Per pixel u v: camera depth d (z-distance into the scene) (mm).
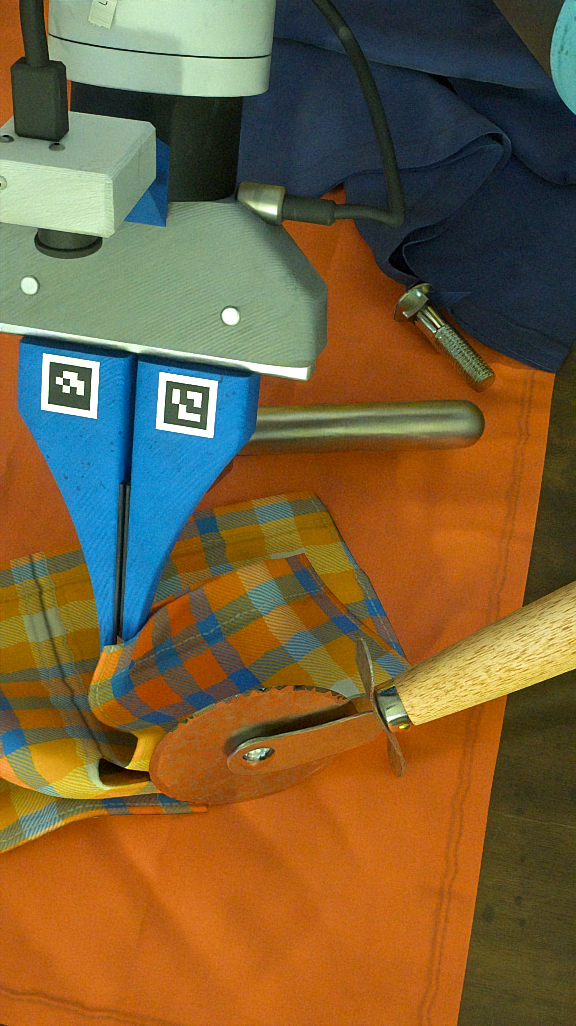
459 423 580
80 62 407
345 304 659
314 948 487
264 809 515
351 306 658
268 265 431
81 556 576
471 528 587
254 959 484
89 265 441
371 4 760
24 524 587
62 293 446
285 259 434
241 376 449
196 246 432
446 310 657
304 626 536
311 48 749
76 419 464
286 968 483
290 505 590
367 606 563
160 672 507
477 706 540
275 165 709
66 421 465
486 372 620
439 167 706
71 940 488
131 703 495
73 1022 472
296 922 492
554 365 634
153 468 465
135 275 439
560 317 652
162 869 502
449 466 605
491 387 630
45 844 508
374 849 507
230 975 481
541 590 571
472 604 566
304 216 434
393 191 431
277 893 498
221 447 457
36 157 356
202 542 579
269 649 526
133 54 400
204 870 502
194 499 466
